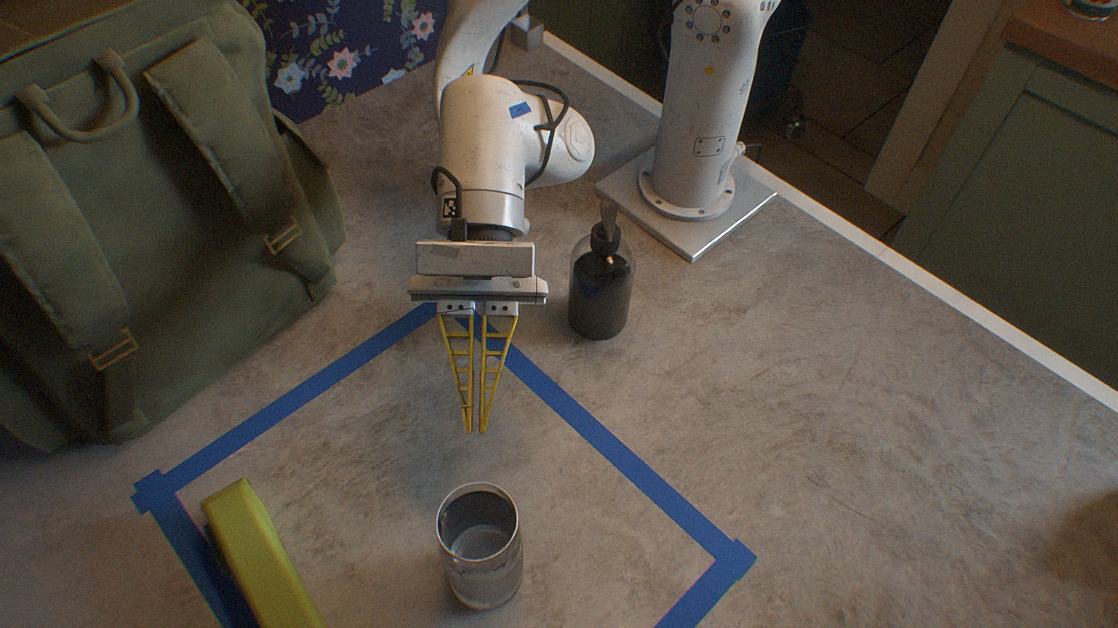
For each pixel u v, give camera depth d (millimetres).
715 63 750
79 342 574
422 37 1088
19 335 569
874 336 835
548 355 804
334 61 1006
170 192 596
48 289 521
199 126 554
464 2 629
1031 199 1248
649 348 815
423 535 678
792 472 729
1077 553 688
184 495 693
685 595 652
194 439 729
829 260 904
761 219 944
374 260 880
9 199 477
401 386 774
